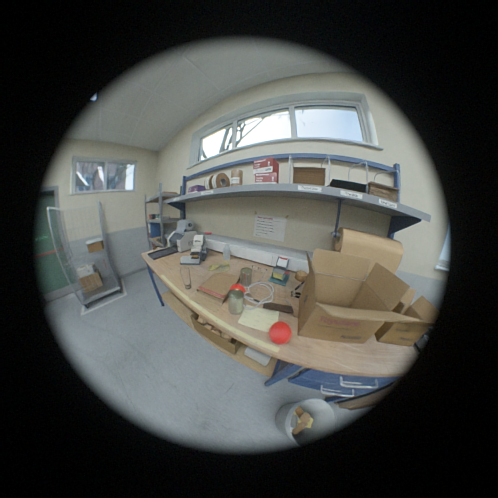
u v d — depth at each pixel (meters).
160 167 1.760
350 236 0.443
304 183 0.472
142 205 1.873
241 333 0.364
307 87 0.324
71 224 0.591
